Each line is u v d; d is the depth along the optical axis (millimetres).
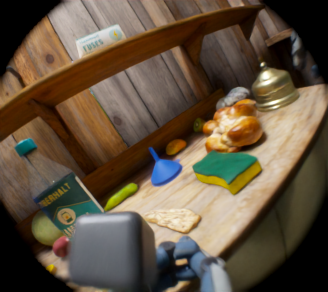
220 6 813
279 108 371
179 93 724
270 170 214
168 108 706
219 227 179
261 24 824
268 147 264
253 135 277
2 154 471
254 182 212
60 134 452
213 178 250
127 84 635
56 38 525
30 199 512
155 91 681
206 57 777
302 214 234
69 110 559
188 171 350
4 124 328
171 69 706
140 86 656
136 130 655
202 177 270
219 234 171
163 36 438
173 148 487
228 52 833
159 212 264
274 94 368
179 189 304
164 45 521
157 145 574
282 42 806
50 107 445
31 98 320
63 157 556
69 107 558
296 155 206
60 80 336
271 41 796
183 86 731
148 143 561
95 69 398
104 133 608
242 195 204
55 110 466
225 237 163
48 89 337
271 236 198
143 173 500
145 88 664
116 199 384
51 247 351
